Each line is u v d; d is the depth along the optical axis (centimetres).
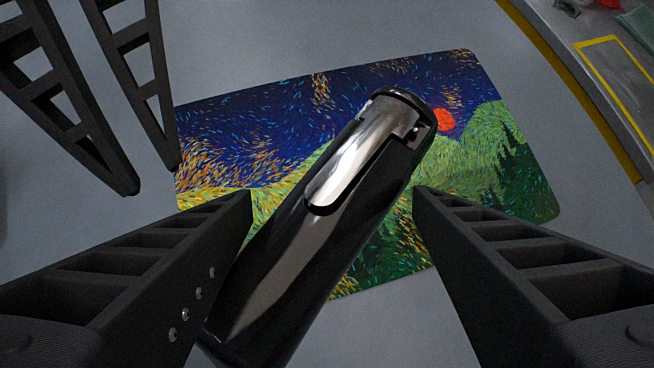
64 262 6.1
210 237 8.6
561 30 65.3
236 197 11.7
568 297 5.4
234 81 52.5
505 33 61.5
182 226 9.6
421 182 47.1
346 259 11.4
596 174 50.1
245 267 10.5
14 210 41.6
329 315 39.9
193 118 49.0
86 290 5.4
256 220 43.6
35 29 6.0
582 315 5.5
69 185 44.0
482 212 9.4
